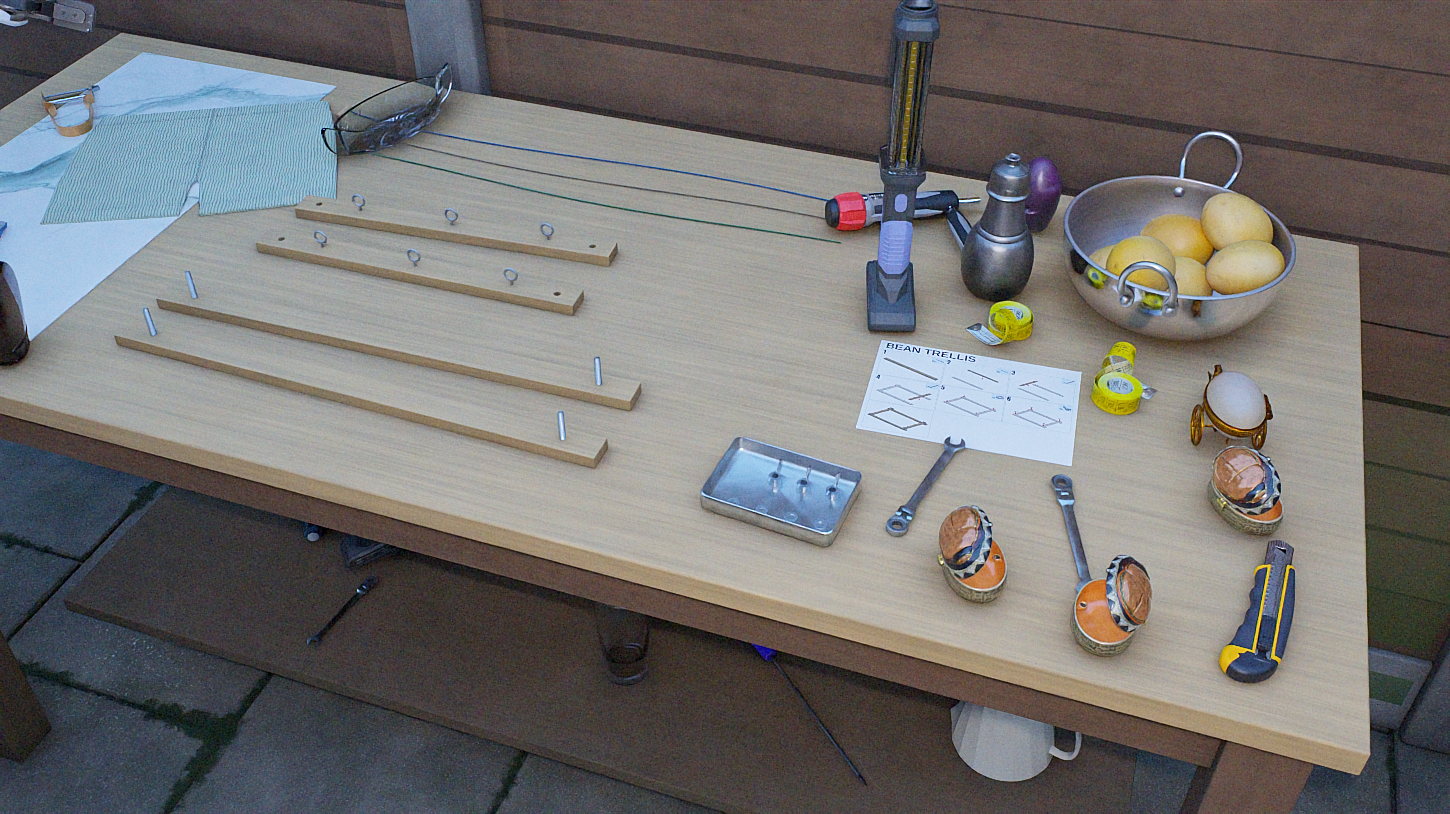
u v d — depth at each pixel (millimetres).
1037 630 1137
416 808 1968
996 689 1202
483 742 2055
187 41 2038
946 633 1135
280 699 2118
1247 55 1521
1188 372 1400
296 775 2012
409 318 1475
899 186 1363
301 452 1310
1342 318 1470
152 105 1847
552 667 1931
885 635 1146
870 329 1445
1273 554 1185
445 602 2025
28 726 2023
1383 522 1847
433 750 2044
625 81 1820
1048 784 1780
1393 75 1481
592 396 1359
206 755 2037
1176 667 1107
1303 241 1586
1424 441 1748
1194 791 1237
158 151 1741
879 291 1452
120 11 2046
